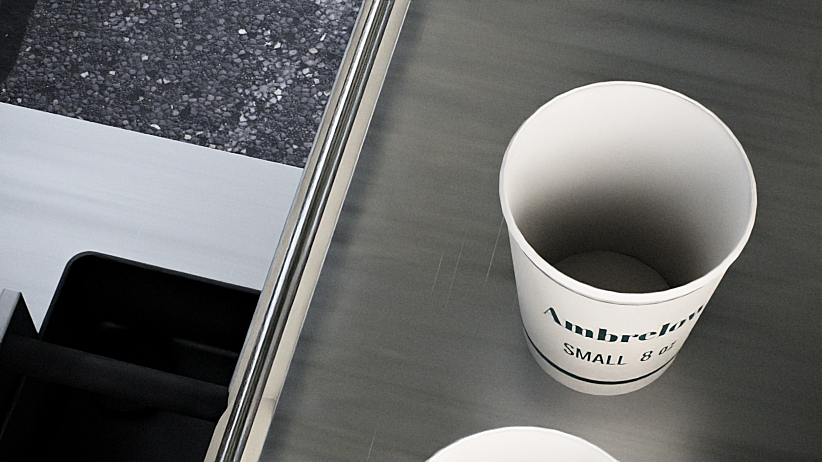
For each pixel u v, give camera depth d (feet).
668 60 2.255
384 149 2.187
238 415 1.869
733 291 2.086
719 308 2.075
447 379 2.030
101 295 3.776
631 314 1.785
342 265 2.105
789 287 2.089
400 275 2.098
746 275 2.097
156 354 3.802
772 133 2.199
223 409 3.340
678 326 1.861
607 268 2.084
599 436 1.994
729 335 2.057
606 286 2.072
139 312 3.802
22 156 4.138
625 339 1.850
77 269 3.652
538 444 1.687
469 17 2.289
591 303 1.776
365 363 2.040
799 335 2.057
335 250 2.115
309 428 1.999
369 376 2.032
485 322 2.067
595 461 1.673
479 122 2.207
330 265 2.105
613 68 2.248
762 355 2.044
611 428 1.998
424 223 2.134
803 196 2.152
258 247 4.013
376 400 2.017
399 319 2.069
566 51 2.262
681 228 1.996
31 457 3.626
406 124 2.206
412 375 2.032
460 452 1.674
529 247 1.768
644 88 1.875
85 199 4.078
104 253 4.005
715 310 2.074
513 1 2.302
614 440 1.991
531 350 2.032
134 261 3.621
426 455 1.983
